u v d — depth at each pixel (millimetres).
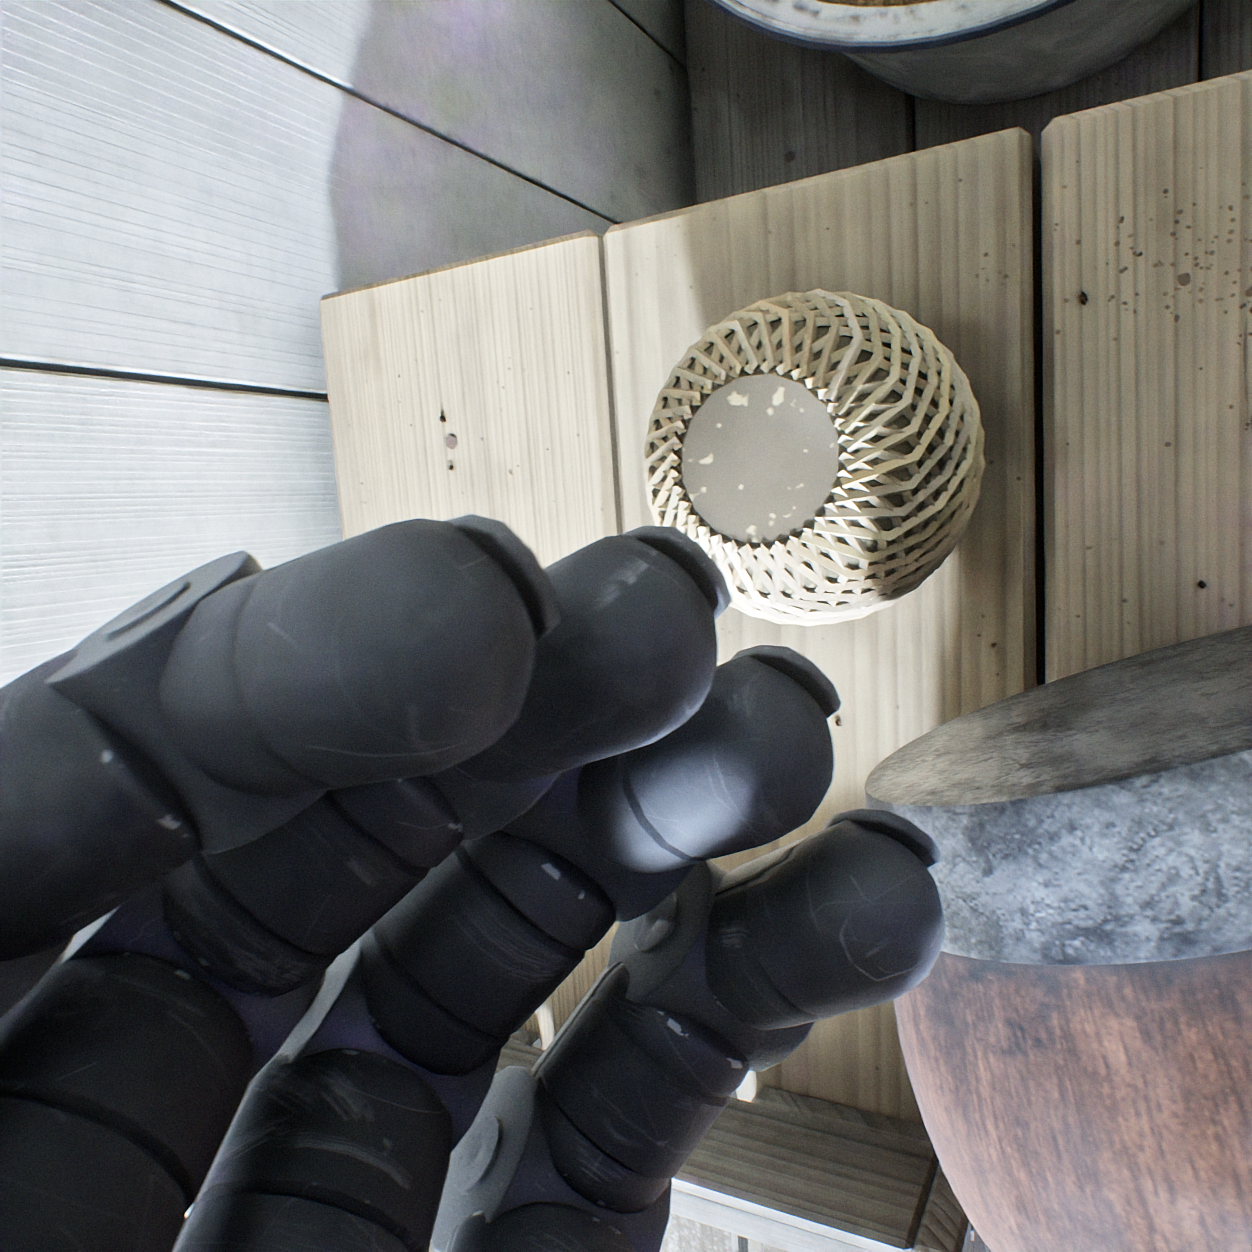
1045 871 133
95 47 284
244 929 108
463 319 313
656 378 282
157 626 80
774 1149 266
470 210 441
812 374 189
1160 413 220
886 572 203
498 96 459
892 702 261
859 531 192
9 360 264
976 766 164
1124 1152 126
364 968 132
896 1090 277
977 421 205
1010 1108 140
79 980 100
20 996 85
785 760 112
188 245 312
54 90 273
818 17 398
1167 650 208
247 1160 113
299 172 352
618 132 563
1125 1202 126
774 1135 272
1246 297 208
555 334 296
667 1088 133
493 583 73
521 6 476
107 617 288
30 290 268
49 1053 93
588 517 300
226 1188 112
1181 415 218
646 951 141
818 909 120
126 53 293
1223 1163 118
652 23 602
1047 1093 134
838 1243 237
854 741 268
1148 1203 124
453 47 430
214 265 320
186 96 311
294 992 116
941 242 237
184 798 86
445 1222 138
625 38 570
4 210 262
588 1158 133
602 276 290
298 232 352
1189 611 222
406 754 72
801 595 203
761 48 594
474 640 70
